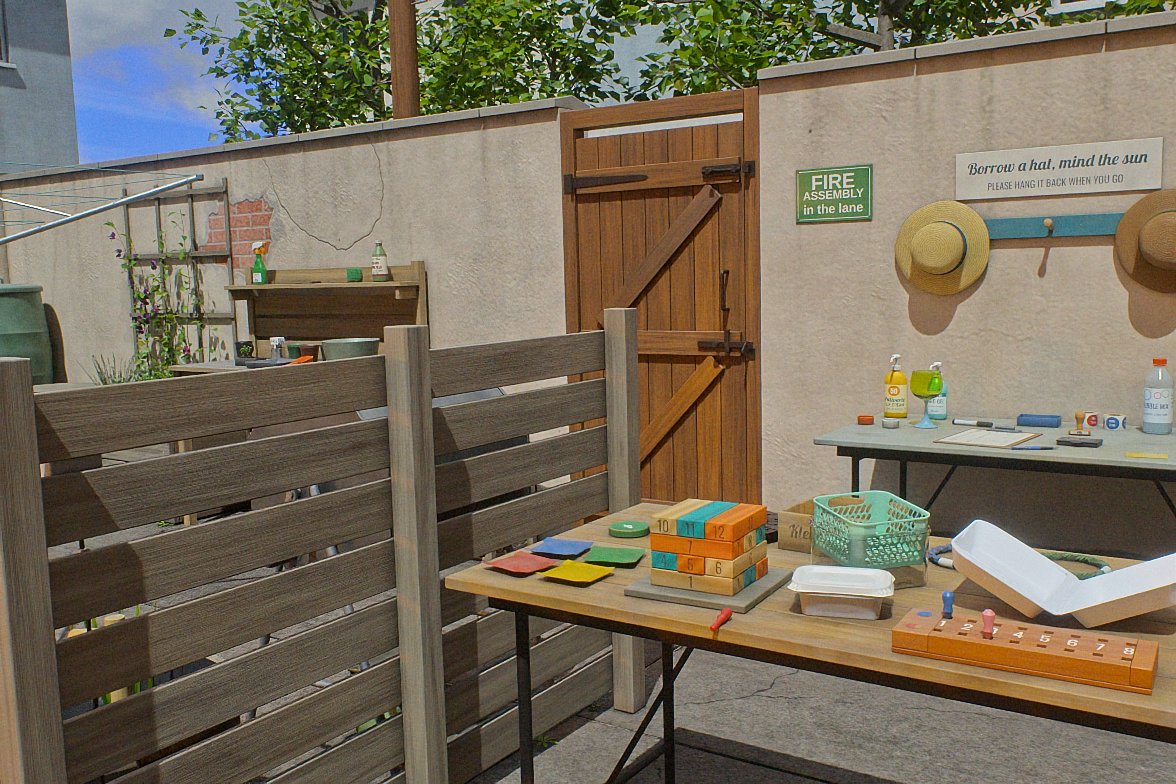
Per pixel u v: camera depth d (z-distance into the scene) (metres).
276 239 5.711
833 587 1.621
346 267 5.352
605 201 4.531
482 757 2.612
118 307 6.600
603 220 4.547
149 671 1.834
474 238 4.942
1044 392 3.616
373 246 5.312
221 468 1.939
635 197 4.446
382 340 5.350
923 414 3.857
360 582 2.242
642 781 2.669
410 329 2.233
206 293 6.098
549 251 4.710
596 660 3.036
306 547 2.115
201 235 6.064
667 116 4.306
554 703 2.861
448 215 5.015
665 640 1.725
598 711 3.100
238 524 1.976
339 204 5.413
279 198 5.661
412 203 5.134
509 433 2.646
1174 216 3.231
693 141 4.266
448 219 5.017
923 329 3.823
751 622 1.629
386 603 2.310
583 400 2.914
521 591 1.823
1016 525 3.717
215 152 5.883
